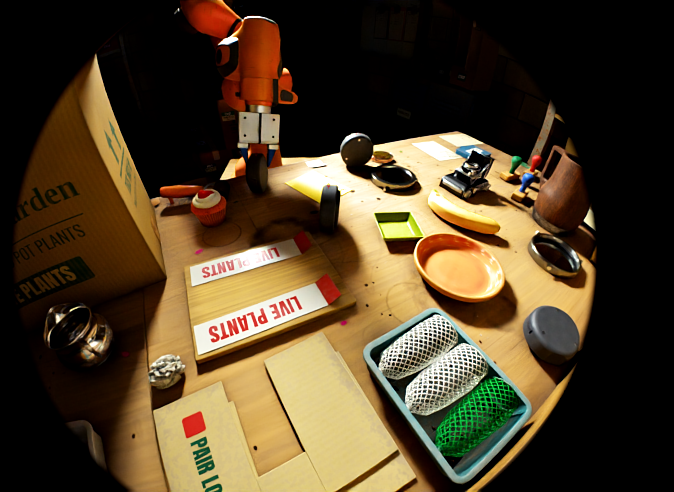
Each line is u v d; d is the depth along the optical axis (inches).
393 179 25.90
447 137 36.71
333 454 10.15
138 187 18.81
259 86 20.33
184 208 24.01
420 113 70.84
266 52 19.20
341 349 13.92
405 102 74.08
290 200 24.58
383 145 34.02
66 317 12.69
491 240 20.06
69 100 8.93
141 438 10.64
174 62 110.38
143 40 81.74
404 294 16.46
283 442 10.77
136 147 87.84
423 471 9.67
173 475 9.41
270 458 10.31
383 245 19.81
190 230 21.59
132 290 16.77
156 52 86.97
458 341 12.85
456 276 16.88
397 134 82.07
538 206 21.06
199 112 115.48
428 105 67.36
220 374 13.01
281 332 14.49
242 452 10.22
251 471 9.70
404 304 15.91
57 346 12.22
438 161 30.59
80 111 9.53
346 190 25.58
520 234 20.58
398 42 82.71
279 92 21.31
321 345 13.78
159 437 10.49
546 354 11.99
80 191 11.55
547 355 11.96
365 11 88.96
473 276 16.87
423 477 9.49
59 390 11.79
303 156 114.64
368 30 92.28
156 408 11.69
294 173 28.49
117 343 14.15
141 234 14.76
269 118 22.54
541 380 11.87
